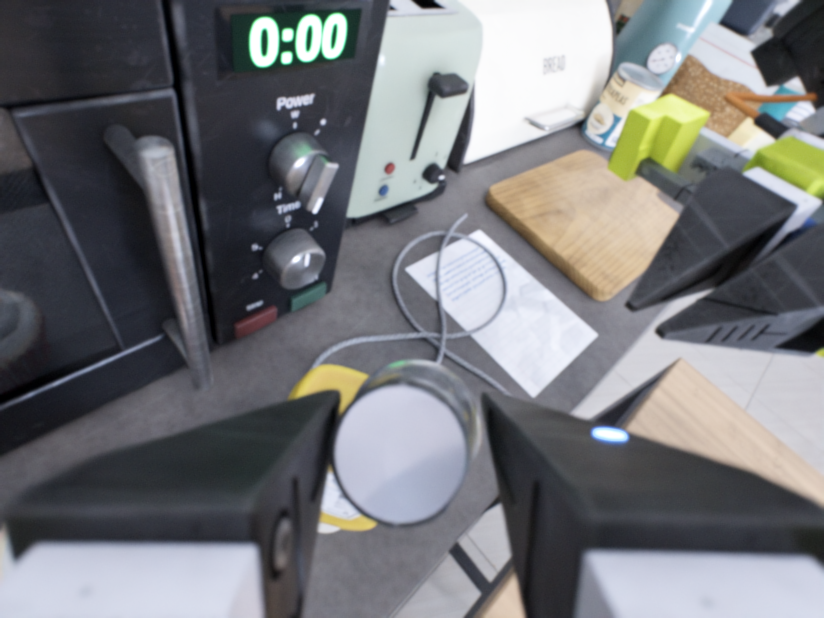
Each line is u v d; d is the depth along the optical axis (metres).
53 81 0.148
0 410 0.233
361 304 0.412
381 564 0.288
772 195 0.141
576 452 0.061
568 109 0.687
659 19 0.760
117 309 0.237
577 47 0.653
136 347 0.270
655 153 0.192
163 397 0.316
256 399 0.332
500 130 0.597
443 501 0.079
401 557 0.293
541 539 0.061
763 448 0.418
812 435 1.762
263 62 0.191
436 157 0.462
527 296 0.477
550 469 0.056
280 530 0.052
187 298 0.201
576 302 0.492
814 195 0.150
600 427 0.075
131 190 0.194
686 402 0.429
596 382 0.429
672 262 0.138
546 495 0.057
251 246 0.274
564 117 0.710
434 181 0.469
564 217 0.555
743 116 0.711
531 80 0.597
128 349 0.267
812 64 0.193
